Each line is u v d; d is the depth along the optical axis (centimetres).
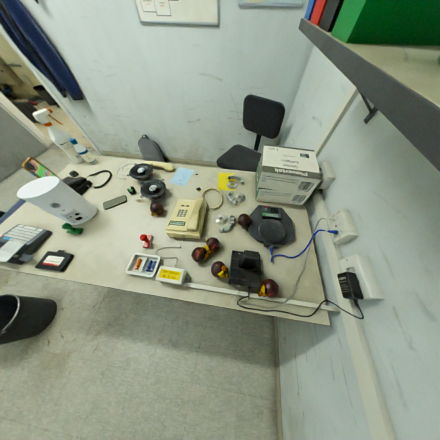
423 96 10.0
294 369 73.2
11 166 189.3
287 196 70.5
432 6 17.3
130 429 81.2
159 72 126.5
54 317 108.6
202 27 102.3
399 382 31.6
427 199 30.8
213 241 57.1
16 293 116.9
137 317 109.1
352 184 51.4
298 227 68.0
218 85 128.1
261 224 63.5
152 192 72.9
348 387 43.1
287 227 64.9
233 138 166.5
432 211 29.8
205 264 58.4
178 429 81.4
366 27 18.9
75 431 80.7
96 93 147.8
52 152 217.9
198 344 101.0
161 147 190.9
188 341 101.9
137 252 60.8
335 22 24.6
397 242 35.3
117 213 71.3
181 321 108.0
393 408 32.0
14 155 190.4
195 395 88.3
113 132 182.6
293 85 120.9
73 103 159.6
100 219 69.3
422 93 10.1
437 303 27.5
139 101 148.2
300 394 65.8
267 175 61.7
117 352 98.4
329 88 74.2
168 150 193.2
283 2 89.1
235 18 97.1
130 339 102.2
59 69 130.6
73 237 64.2
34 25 111.5
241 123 151.7
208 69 120.3
